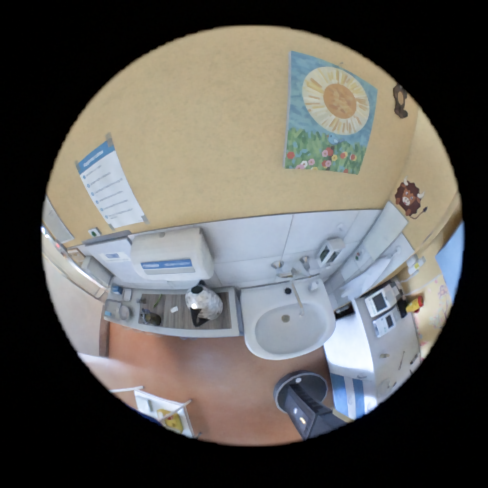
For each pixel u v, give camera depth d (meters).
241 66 0.137
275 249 0.607
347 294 0.782
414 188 0.299
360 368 0.496
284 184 0.382
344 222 0.540
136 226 0.398
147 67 0.074
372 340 0.515
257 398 0.784
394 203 0.438
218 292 0.818
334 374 0.768
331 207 0.474
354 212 0.500
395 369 0.279
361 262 0.717
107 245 0.402
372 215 0.534
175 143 0.247
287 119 0.237
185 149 0.265
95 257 0.440
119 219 0.354
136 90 0.111
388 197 0.462
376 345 0.481
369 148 0.290
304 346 0.665
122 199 0.306
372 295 0.663
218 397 0.773
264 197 0.408
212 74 0.143
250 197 0.402
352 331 0.715
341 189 0.414
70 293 0.559
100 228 0.353
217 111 0.214
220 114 0.220
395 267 0.448
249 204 0.420
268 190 0.392
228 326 0.680
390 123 0.201
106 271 0.544
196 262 0.405
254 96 0.197
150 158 0.254
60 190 0.149
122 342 0.981
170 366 0.957
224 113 0.220
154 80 0.112
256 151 0.301
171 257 0.392
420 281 0.515
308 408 0.320
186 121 0.215
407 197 0.351
